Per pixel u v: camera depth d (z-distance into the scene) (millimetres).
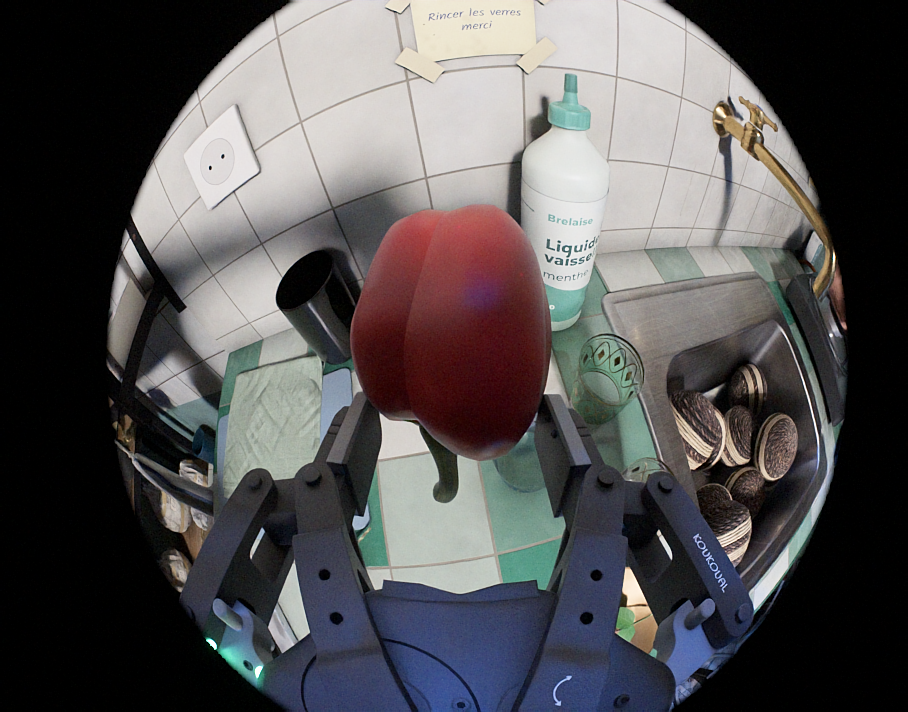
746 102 109
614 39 139
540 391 85
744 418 320
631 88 186
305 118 169
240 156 158
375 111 189
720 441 314
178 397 427
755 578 143
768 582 129
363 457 88
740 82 115
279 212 235
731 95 144
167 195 131
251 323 339
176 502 451
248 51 77
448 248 87
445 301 78
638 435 266
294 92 143
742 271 361
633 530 67
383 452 283
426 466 274
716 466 375
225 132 128
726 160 239
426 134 221
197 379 405
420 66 161
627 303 339
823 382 208
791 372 278
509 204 302
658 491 64
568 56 164
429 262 88
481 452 78
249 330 348
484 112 212
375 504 259
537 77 185
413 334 81
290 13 68
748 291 336
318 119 175
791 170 196
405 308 84
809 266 348
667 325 319
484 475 266
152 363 310
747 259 377
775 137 159
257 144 165
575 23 132
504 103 206
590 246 235
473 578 221
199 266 230
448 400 75
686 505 58
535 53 161
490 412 74
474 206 99
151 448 485
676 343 307
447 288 80
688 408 286
